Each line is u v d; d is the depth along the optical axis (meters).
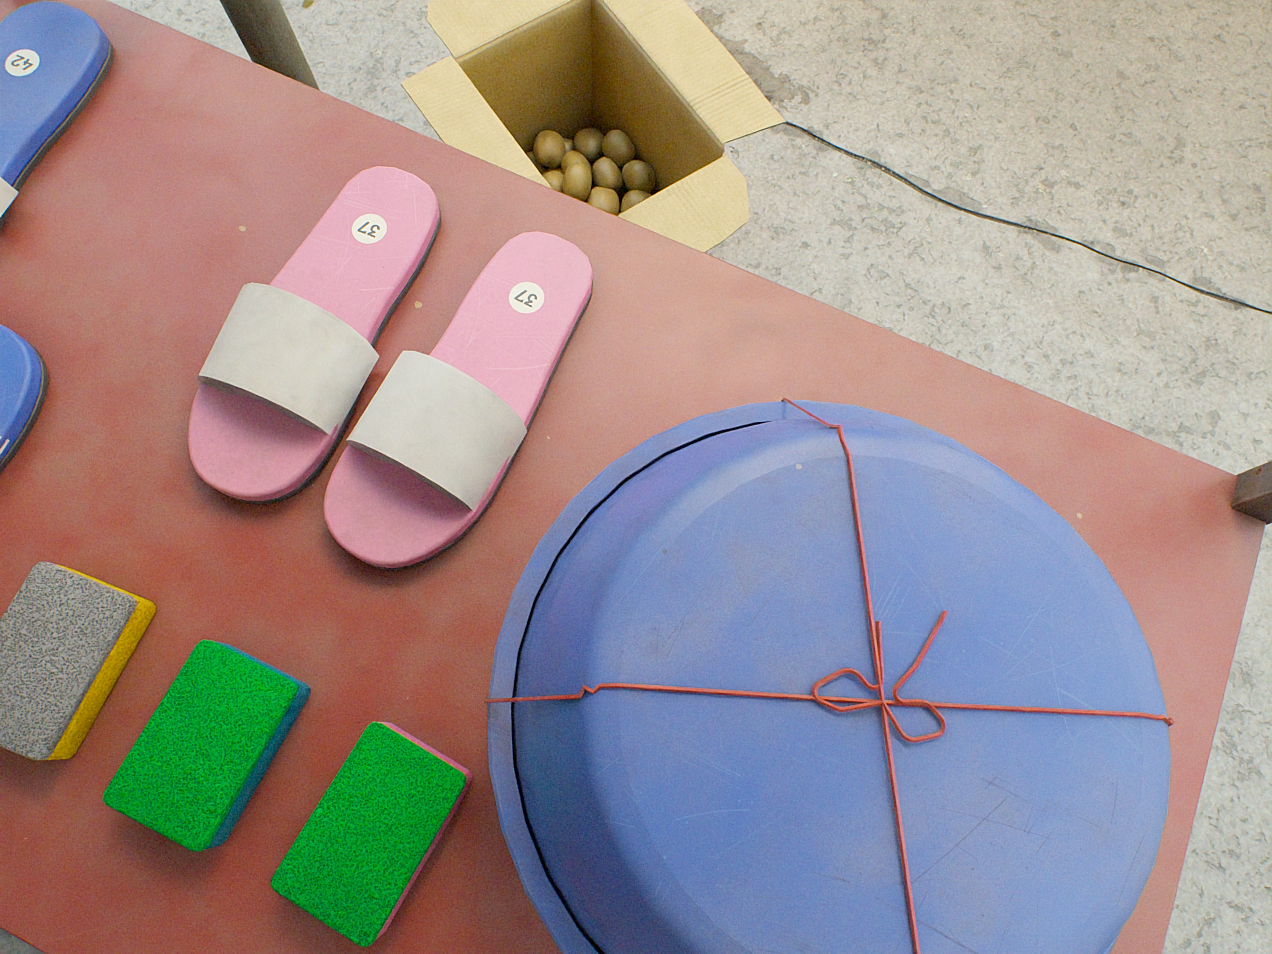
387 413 0.489
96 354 0.550
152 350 0.552
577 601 0.354
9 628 0.467
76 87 0.594
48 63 0.596
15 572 0.507
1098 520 0.533
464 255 0.579
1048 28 1.317
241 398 0.523
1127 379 1.138
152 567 0.509
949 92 1.275
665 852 0.302
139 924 0.452
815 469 0.347
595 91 1.144
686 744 0.313
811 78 1.277
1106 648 0.328
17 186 0.582
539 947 0.453
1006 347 1.149
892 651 0.325
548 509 0.526
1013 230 1.205
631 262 0.581
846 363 0.562
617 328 0.565
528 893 0.378
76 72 0.594
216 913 0.454
